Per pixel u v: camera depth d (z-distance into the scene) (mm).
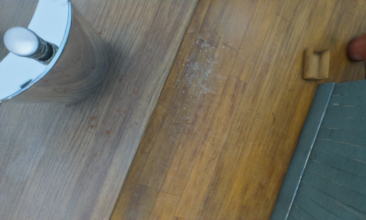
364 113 890
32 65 99
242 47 1085
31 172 174
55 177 178
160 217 1011
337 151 943
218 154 1077
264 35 1116
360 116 902
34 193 175
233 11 1062
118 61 188
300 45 1180
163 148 999
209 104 1051
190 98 1024
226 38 1059
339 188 866
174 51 201
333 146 973
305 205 994
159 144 993
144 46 193
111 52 186
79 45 118
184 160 1030
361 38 1178
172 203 1024
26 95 105
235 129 1096
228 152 1092
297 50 1177
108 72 186
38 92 111
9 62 97
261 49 1115
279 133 1170
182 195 1036
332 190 892
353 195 802
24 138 171
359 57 1216
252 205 1146
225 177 1094
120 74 189
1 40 164
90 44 133
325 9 1215
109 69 186
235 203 1117
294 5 1158
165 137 1000
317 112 1144
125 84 190
